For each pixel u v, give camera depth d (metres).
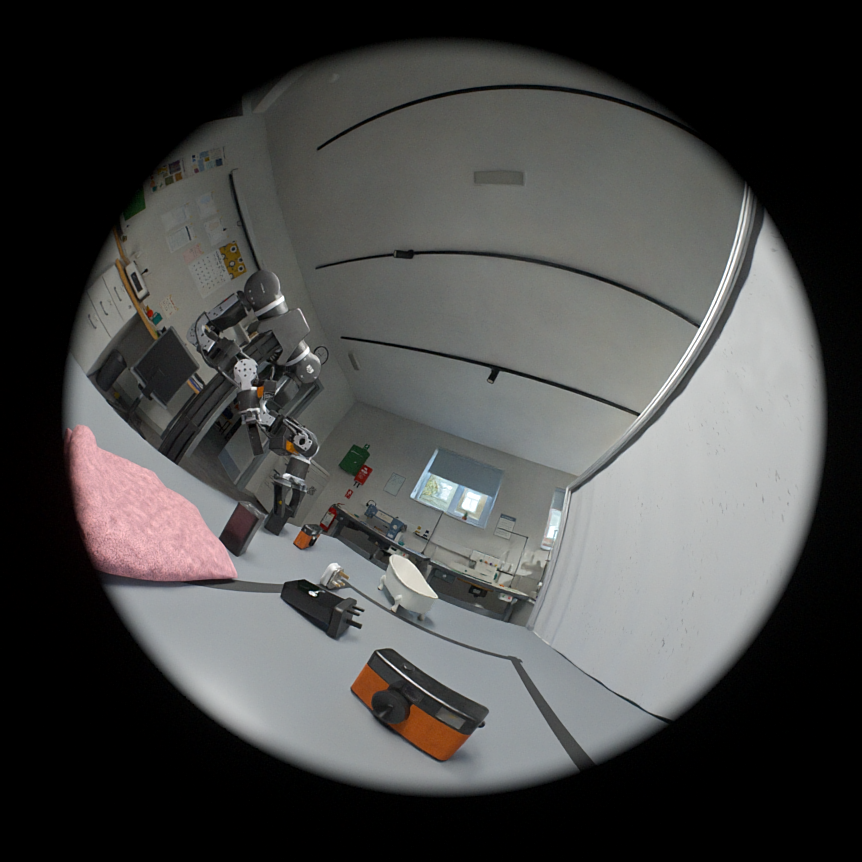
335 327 2.539
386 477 2.954
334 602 0.189
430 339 2.083
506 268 1.241
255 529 0.207
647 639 0.101
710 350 0.174
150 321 0.426
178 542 0.068
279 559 0.258
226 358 0.313
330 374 3.134
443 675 0.144
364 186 0.968
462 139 0.547
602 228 0.711
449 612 0.469
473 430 3.017
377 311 2.055
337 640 0.144
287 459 2.502
